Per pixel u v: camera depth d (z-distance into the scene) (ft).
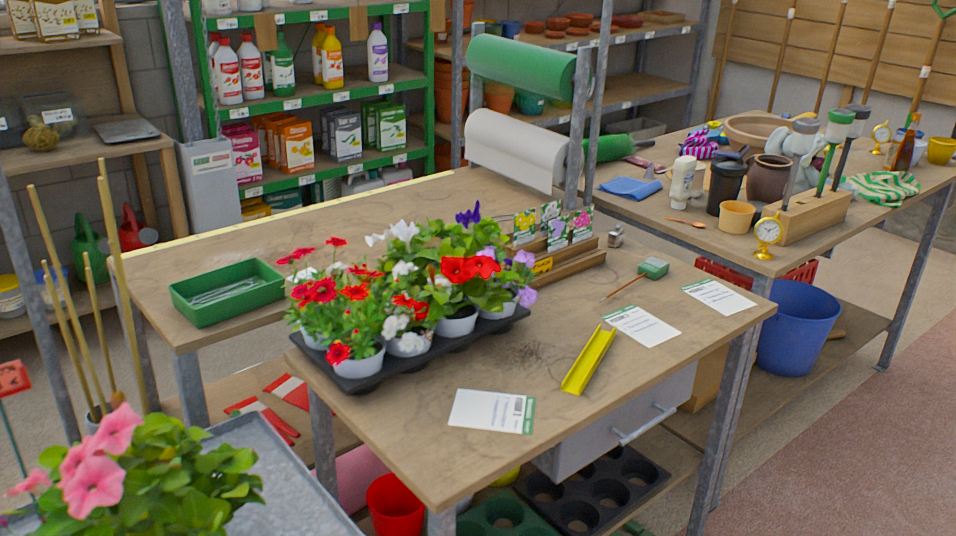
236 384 6.431
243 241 5.757
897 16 11.907
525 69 6.193
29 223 9.407
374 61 10.394
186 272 5.275
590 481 5.832
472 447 3.985
